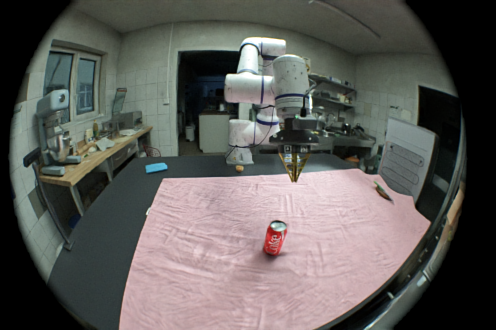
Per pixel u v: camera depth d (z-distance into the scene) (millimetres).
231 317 266
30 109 371
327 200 778
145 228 543
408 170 749
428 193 1820
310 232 571
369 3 611
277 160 1318
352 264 382
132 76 2018
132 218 581
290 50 2243
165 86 2190
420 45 569
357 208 680
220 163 1215
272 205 753
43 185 591
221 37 2046
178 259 438
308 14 1424
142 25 1639
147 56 1955
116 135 1639
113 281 281
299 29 1996
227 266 434
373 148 2346
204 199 779
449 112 1143
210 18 1846
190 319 246
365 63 2146
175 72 2131
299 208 726
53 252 507
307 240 532
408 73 1191
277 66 390
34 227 352
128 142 1554
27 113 337
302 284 355
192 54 3985
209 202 759
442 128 1670
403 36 736
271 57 858
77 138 1232
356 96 2648
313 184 947
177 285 344
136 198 721
